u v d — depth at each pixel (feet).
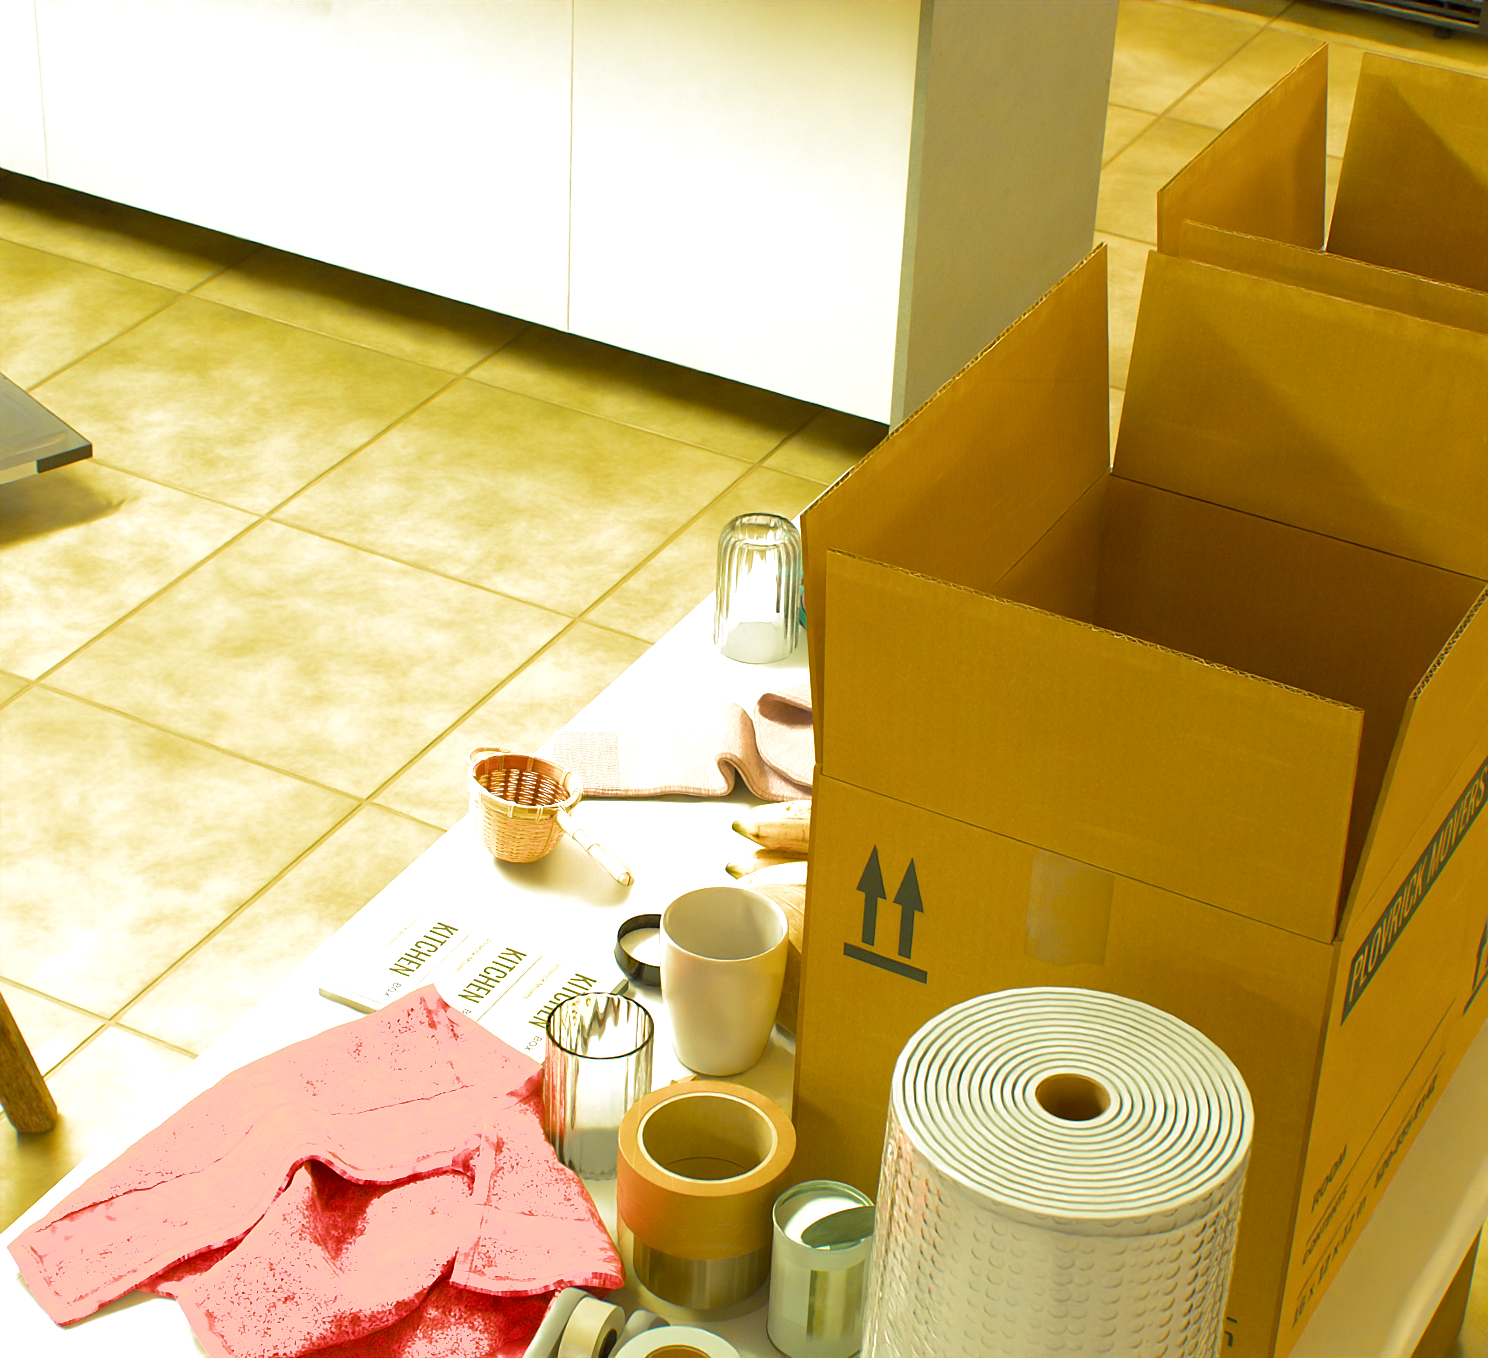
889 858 6.282
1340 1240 6.644
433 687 12.882
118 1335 6.404
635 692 8.406
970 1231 5.410
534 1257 6.493
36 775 12.282
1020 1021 5.732
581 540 13.863
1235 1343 6.411
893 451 6.295
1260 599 7.243
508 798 7.857
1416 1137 7.069
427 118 14.464
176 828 12.037
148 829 12.025
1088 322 7.026
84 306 15.467
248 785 12.281
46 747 12.437
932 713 6.054
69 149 15.543
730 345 14.231
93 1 15.071
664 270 14.221
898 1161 5.535
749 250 13.965
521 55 14.077
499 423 14.684
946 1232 5.451
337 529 13.859
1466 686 6.042
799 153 13.632
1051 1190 5.371
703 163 13.880
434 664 13.020
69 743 12.464
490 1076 7.066
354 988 7.318
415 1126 6.901
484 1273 6.443
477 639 13.185
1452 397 6.865
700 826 7.928
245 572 13.542
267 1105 6.838
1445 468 6.922
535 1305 6.525
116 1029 11.071
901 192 13.483
